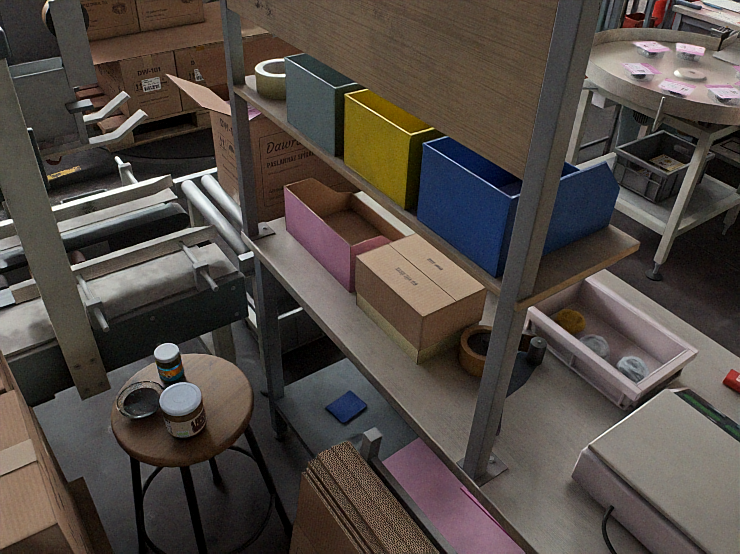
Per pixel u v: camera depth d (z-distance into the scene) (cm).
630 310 129.7
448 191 85.6
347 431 188.4
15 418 101.8
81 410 215.3
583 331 134.4
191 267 180.9
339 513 106.0
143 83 336.3
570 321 132.3
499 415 96.3
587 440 112.4
